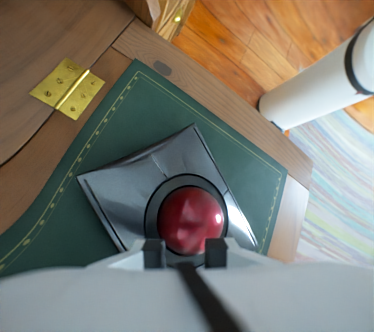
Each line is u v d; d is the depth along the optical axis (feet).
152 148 0.546
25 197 0.457
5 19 0.516
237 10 4.900
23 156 0.467
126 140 0.591
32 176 0.469
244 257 0.255
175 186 0.523
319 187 5.208
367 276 0.165
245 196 0.763
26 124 0.481
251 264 0.244
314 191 5.063
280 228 0.826
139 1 0.641
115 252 0.529
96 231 0.516
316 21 6.545
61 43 0.550
